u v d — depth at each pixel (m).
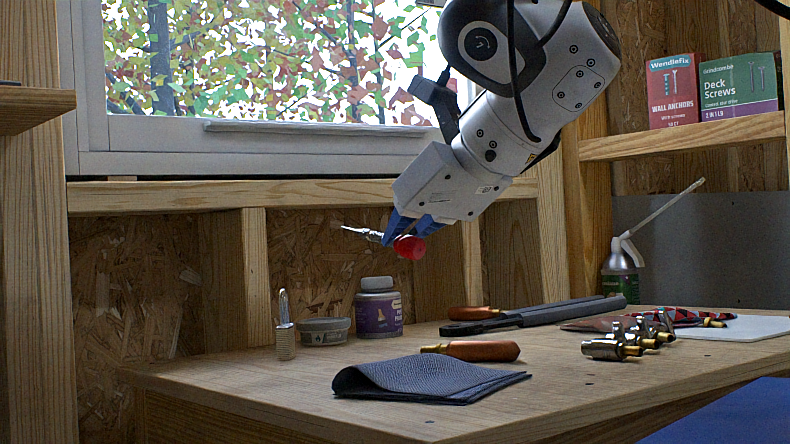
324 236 1.432
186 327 1.276
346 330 1.171
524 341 1.081
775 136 1.274
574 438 0.730
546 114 0.866
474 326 1.175
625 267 1.527
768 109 1.295
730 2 2.237
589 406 0.698
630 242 1.540
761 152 2.299
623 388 0.747
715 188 1.967
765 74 1.296
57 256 1.030
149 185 1.104
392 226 0.990
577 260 1.573
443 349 0.949
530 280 1.572
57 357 1.024
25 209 1.010
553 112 0.862
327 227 1.437
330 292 1.435
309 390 0.824
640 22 1.995
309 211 1.417
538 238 1.553
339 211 1.453
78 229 1.185
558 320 1.249
